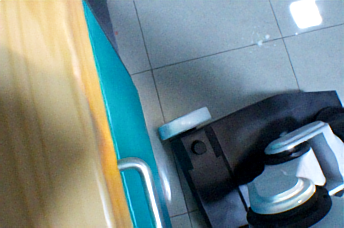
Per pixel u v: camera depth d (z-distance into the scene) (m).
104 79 0.310
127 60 1.025
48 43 0.101
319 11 1.069
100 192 0.094
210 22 1.052
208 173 0.787
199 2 1.063
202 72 1.024
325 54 1.044
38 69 0.099
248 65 1.031
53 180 0.094
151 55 1.030
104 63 0.339
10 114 0.097
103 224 0.092
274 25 1.056
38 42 0.101
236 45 1.041
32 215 0.092
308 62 1.038
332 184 0.673
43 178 0.094
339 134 0.673
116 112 0.337
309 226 0.325
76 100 0.098
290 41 1.048
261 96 1.016
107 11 0.775
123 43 1.034
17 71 0.099
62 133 0.096
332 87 1.026
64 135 0.096
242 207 0.775
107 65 0.361
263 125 0.830
